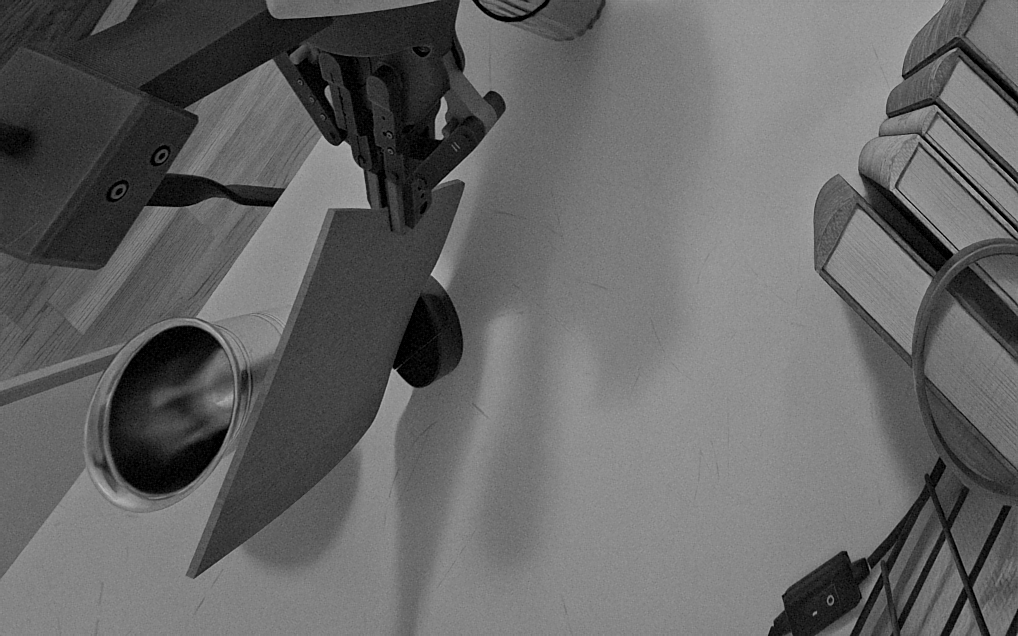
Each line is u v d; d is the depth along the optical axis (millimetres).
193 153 1179
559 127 509
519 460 482
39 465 569
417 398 488
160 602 476
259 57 278
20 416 586
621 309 493
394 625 471
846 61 513
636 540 475
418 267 451
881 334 295
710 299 493
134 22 255
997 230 305
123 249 1162
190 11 265
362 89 365
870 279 301
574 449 482
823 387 485
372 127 381
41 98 231
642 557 474
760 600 470
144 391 416
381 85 346
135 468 402
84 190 224
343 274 379
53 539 482
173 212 1168
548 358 490
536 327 492
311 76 377
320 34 314
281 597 475
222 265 1157
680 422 484
